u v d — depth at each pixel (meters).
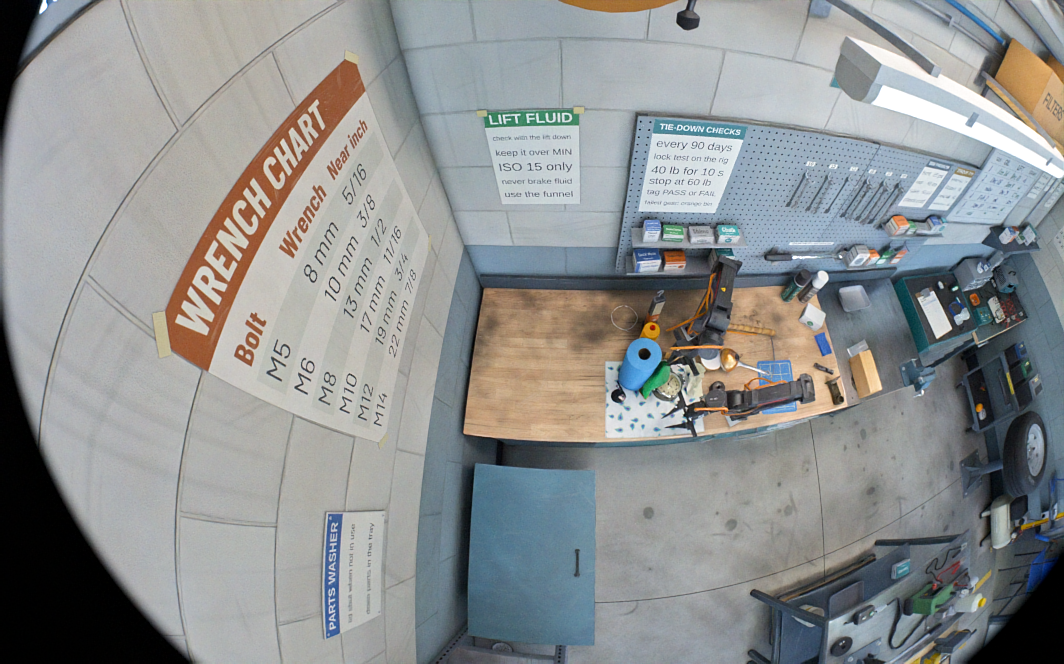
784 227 1.225
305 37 0.410
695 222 1.210
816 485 1.577
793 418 1.164
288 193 0.429
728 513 1.556
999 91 0.526
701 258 1.357
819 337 1.381
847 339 1.370
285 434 0.360
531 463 1.813
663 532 1.518
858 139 0.912
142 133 0.158
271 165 0.386
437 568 0.735
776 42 0.716
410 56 0.766
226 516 0.185
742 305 1.524
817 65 0.745
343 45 0.520
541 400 1.265
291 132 0.422
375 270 0.707
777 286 1.584
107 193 0.119
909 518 1.192
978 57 0.560
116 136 0.123
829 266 1.447
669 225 1.197
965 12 0.456
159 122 0.180
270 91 0.361
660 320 1.488
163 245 0.200
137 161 0.157
